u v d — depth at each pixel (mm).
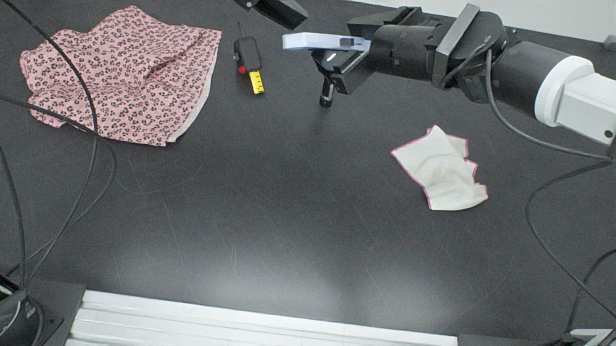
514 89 347
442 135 802
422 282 660
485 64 373
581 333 448
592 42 1068
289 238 677
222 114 803
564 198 781
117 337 533
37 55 745
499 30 363
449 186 725
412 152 800
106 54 790
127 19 893
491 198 763
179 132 762
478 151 822
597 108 296
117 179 702
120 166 716
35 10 909
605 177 821
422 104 875
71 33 868
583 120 308
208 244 657
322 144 789
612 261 717
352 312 623
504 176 794
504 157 820
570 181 805
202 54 882
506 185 783
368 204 728
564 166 825
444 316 634
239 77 861
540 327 640
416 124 843
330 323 571
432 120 854
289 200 716
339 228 697
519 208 758
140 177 709
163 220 671
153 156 735
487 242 712
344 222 704
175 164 731
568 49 1039
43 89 754
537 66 332
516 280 679
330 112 835
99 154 725
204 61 872
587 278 430
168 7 960
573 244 728
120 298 559
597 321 654
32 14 901
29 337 495
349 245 682
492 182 783
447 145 793
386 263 671
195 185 712
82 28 893
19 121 745
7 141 719
